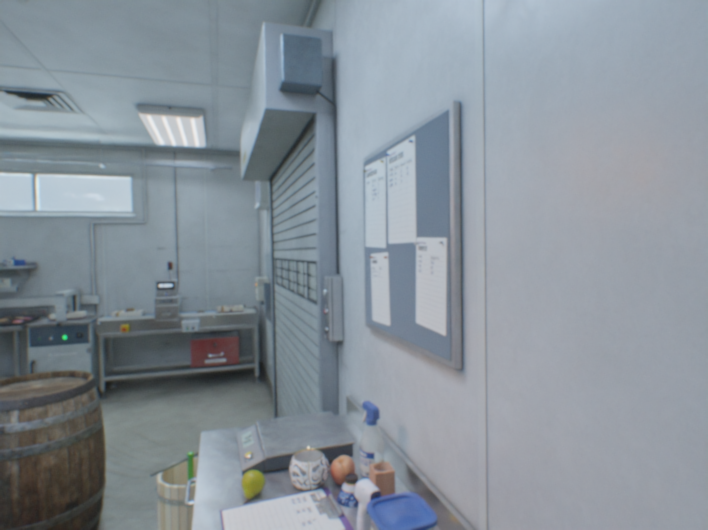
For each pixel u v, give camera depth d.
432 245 1.145
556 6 0.747
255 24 2.659
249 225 6.062
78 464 2.372
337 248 2.104
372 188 1.578
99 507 2.558
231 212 5.989
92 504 2.468
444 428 1.158
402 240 1.331
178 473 2.126
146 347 5.710
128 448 3.726
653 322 0.593
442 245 1.094
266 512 1.233
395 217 1.380
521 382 0.857
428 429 1.248
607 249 0.660
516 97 0.851
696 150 0.535
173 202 5.770
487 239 0.954
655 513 0.597
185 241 5.823
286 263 3.390
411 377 1.351
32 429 2.228
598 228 0.675
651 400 0.598
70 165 5.415
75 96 3.812
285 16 2.574
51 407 2.294
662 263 0.579
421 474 1.279
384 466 1.308
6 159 4.927
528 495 0.845
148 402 4.878
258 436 1.637
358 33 1.766
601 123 0.666
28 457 2.211
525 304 0.840
